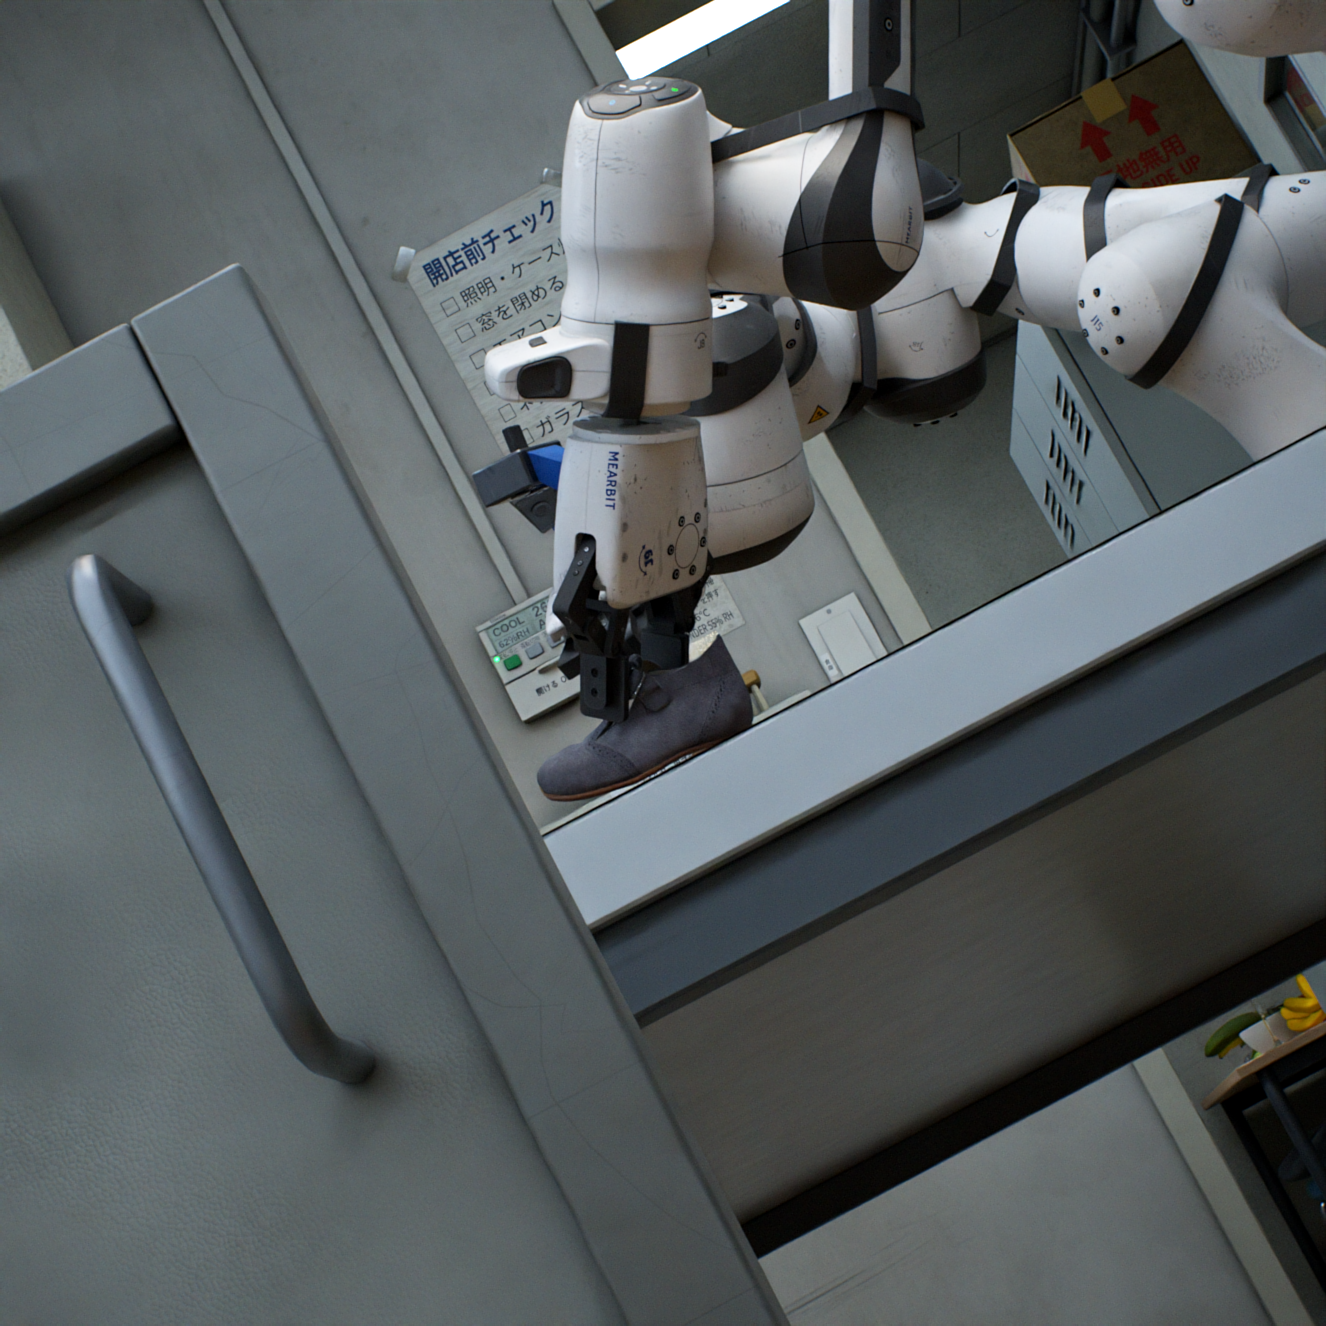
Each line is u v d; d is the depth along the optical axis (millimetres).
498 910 722
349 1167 725
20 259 3592
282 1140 728
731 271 1886
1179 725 1046
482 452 3620
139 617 751
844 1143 2483
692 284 1838
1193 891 1956
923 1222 3404
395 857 729
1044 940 1789
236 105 3731
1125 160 4825
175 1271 726
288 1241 724
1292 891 2341
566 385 1835
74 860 746
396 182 3694
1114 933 1958
